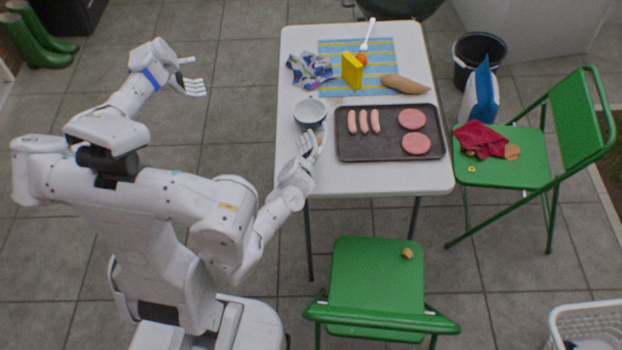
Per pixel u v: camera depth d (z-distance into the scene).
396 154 1.703
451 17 3.294
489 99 2.307
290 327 2.100
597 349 1.981
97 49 3.271
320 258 2.286
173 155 2.697
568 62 2.983
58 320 2.168
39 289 2.260
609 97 2.798
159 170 0.994
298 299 2.173
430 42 3.153
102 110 1.384
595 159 1.665
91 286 2.257
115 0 3.596
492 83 2.425
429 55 3.080
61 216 2.494
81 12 3.196
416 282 1.713
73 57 3.234
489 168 1.987
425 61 1.981
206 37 3.291
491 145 2.033
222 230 0.939
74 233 2.430
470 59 2.928
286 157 1.722
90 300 2.217
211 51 3.203
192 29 3.350
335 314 1.349
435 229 2.347
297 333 2.084
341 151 1.723
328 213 2.429
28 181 1.045
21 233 2.445
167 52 1.531
